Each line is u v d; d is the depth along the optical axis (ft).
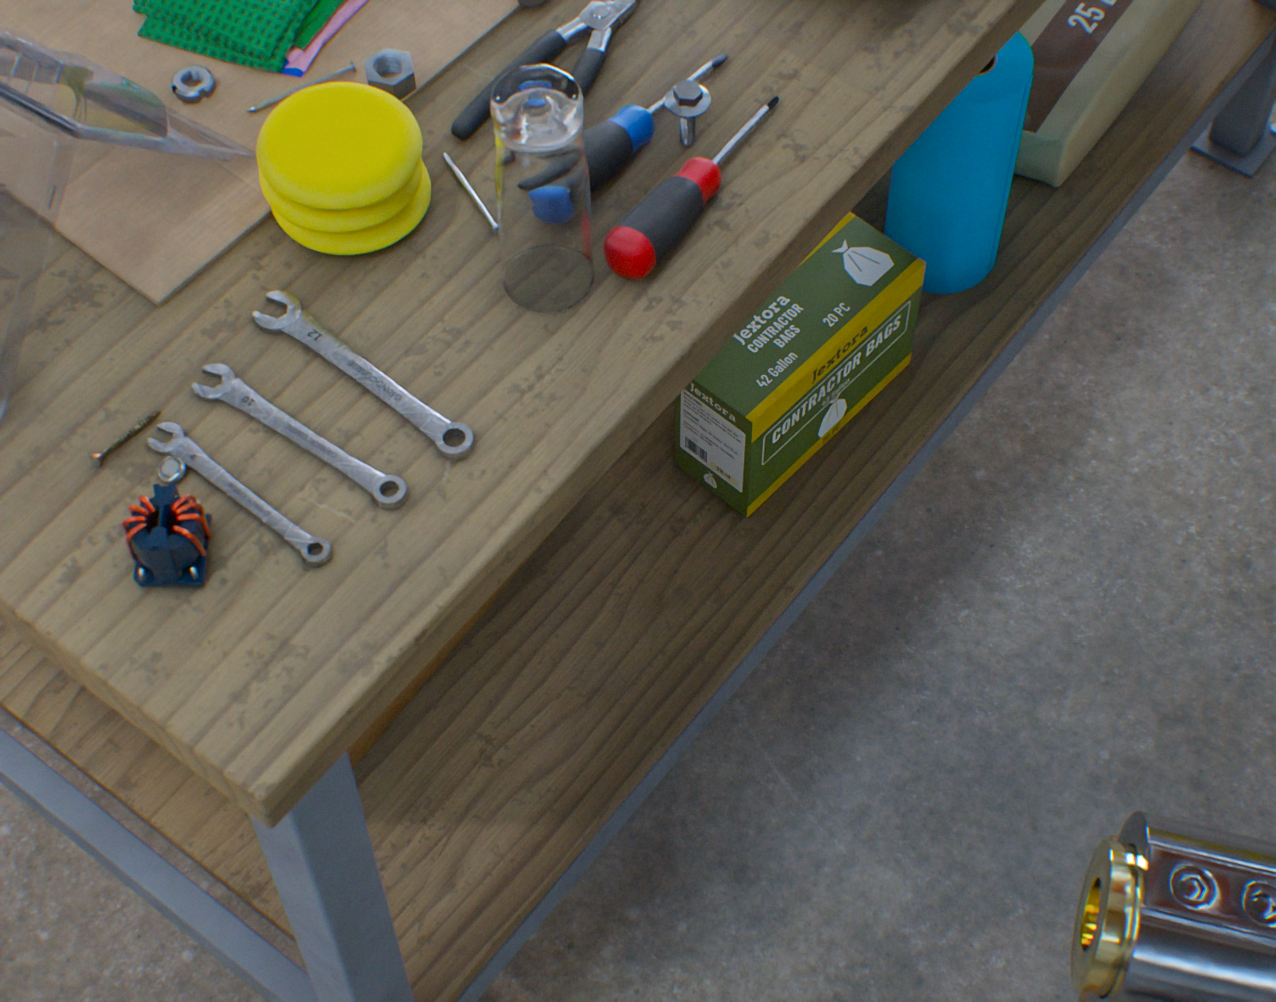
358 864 4.401
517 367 4.075
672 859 6.537
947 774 6.684
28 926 6.445
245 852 5.762
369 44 4.547
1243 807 6.606
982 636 6.960
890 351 6.456
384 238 4.201
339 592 3.799
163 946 6.403
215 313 4.160
